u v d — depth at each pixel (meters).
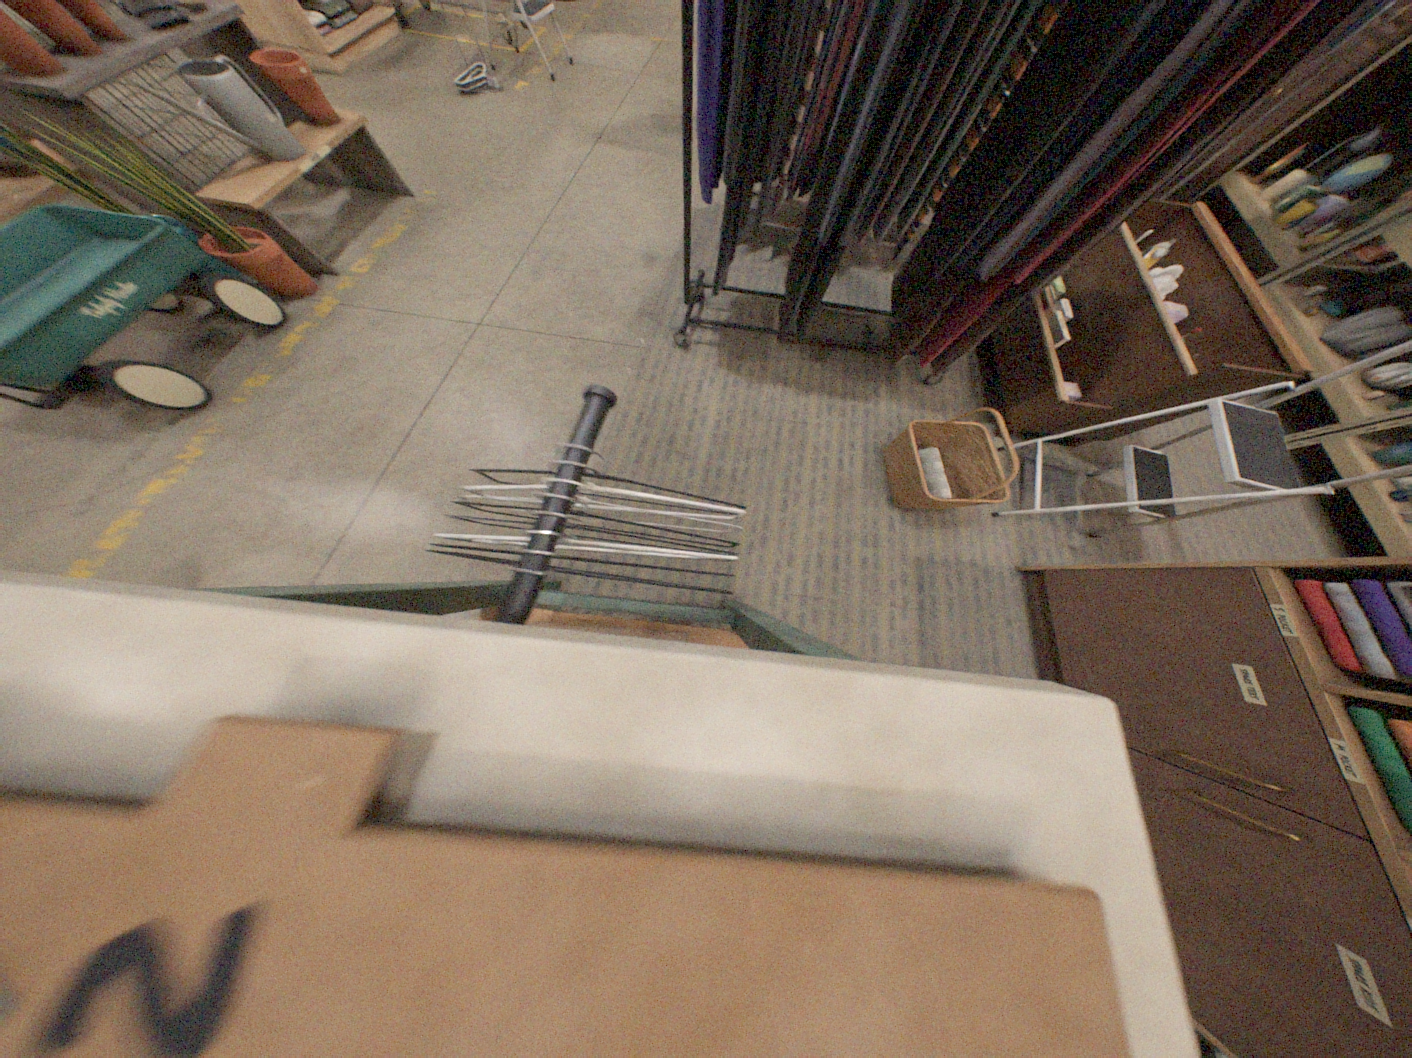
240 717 0.114
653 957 0.100
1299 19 0.456
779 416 1.267
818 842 0.132
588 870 0.106
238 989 0.091
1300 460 1.415
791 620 0.994
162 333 1.173
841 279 1.596
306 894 0.099
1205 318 1.045
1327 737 0.542
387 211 1.502
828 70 0.971
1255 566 0.647
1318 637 0.588
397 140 1.704
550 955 0.098
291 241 1.206
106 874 0.097
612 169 1.771
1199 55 0.490
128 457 1.006
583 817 0.128
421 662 0.142
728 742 0.141
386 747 0.113
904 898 0.110
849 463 1.216
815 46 0.549
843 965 0.103
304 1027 0.090
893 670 0.170
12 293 0.928
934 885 0.112
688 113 0.765
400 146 1.688
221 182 1.086
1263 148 1.639
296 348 1.197
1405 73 1.410
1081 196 0.723
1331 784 0.531
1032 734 0.152
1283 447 0.780
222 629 0.141
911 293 1.178
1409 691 0.565
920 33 0.551
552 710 0.140
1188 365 0.905
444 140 1.739
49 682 0.130
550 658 0.147
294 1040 0.089
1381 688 0.563
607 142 1.863
